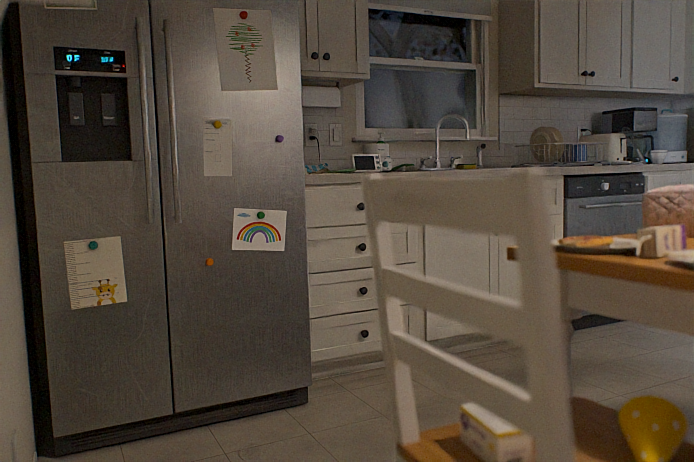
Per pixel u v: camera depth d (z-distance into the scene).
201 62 2.038
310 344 2.304
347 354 2.602
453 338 2.879
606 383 2.518
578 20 3.454
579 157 3.361
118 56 1.919
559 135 3.338
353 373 2.736
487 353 2.972
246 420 2.247
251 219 2.158
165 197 2.019
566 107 3.879
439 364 0.859
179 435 2.134
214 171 2.085
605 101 4.033
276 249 2.210
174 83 2.004
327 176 2.485
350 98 3.192
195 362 2.107
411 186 0.841
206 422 2.193
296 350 2.278
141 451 2.017
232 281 2.145
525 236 0.626
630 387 2.465
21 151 2.526
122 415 2.010
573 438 1.024
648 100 4.222
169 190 2.023
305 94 2.813
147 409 2.045
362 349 2.634
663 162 3.747
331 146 3.155
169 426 2.133
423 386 2.546
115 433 2.052
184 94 2.021
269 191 2.181
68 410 1.933
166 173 2.014
